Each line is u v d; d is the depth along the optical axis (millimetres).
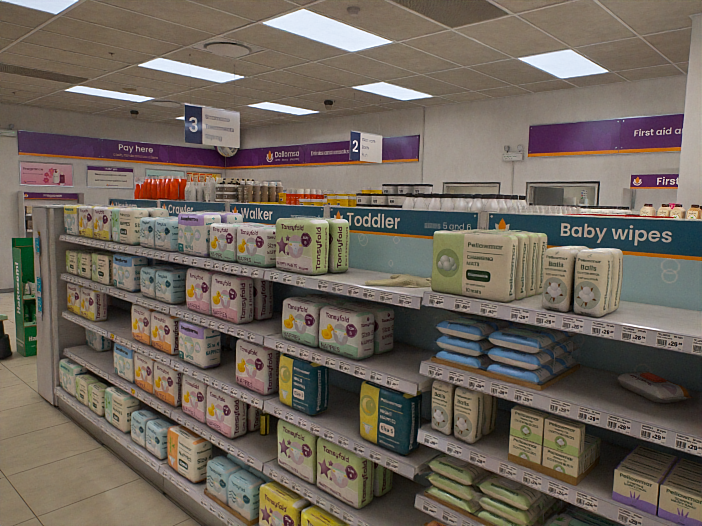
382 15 4401
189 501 2990
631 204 6483
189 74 6672
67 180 10018
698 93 4226
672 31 4624
